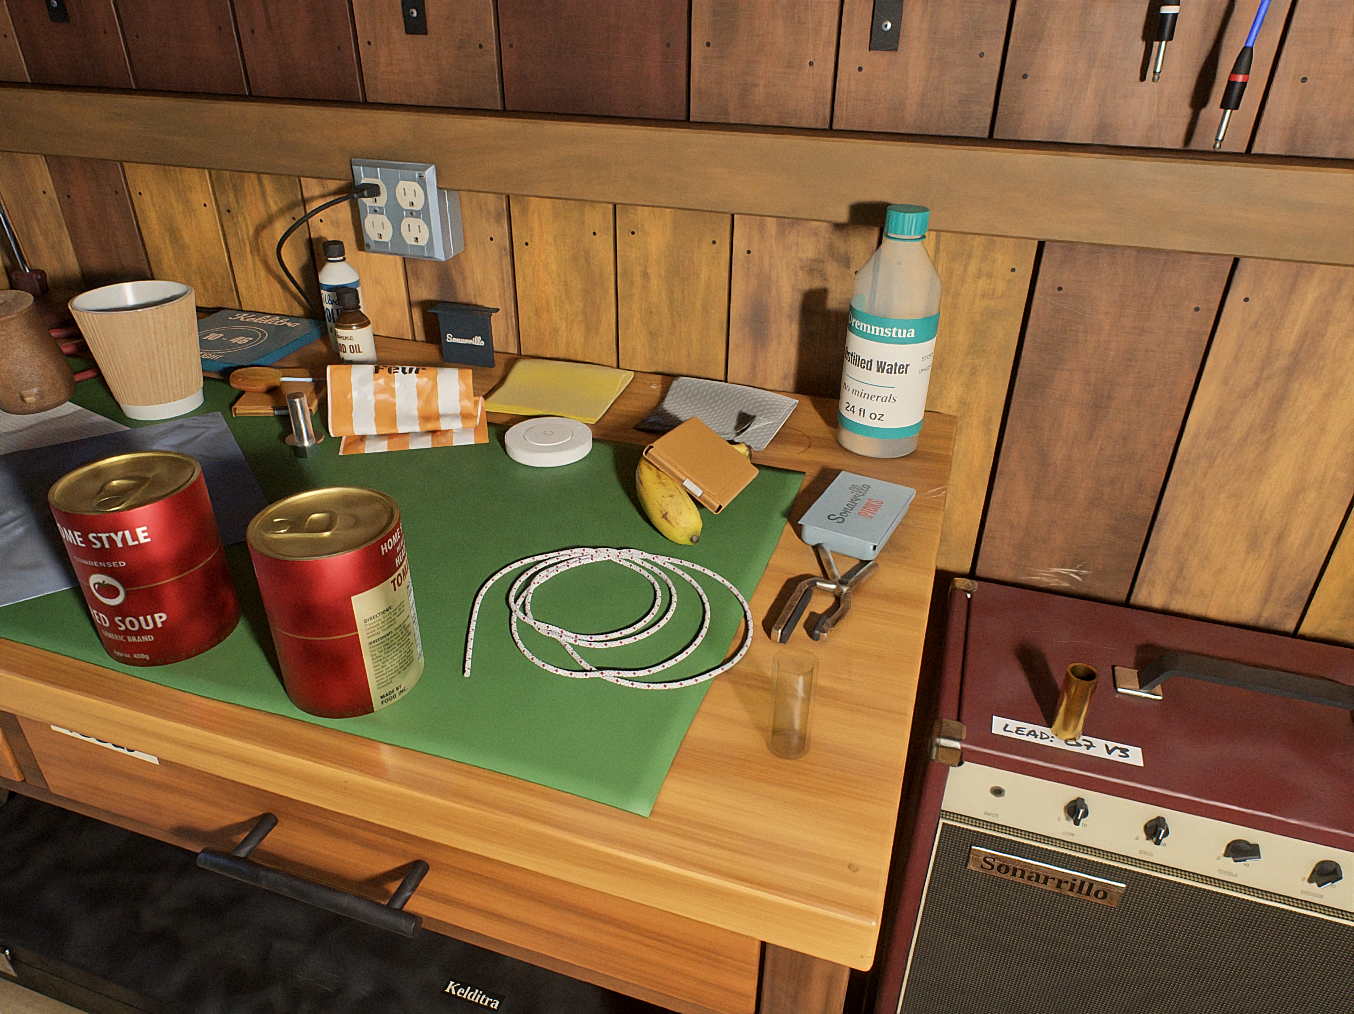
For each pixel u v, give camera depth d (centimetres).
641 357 105.0
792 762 50.8
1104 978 79.7
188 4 102.1
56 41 109.7
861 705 54.9
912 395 79.9
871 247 91.1
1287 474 88.9
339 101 102.4
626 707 54.2
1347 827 64.9
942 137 84.4
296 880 53.9
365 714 53.4
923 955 85.6
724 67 87.4
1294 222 74.9
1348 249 74.6
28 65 112.6
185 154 106.1
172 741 53.9
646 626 61.0
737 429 85.7
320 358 102.8
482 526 71.7
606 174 91.3
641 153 89.2
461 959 104.4
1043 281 87.5
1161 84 77.2
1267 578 94.4
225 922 108.2
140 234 120.1
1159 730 73.1
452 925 58.5
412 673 55.1
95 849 116.9
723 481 73.0
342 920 108.6
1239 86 69.8
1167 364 87.5
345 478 78.2
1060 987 81.9
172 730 53.4
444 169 96.6
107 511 52.0
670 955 52.1
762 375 101.4
